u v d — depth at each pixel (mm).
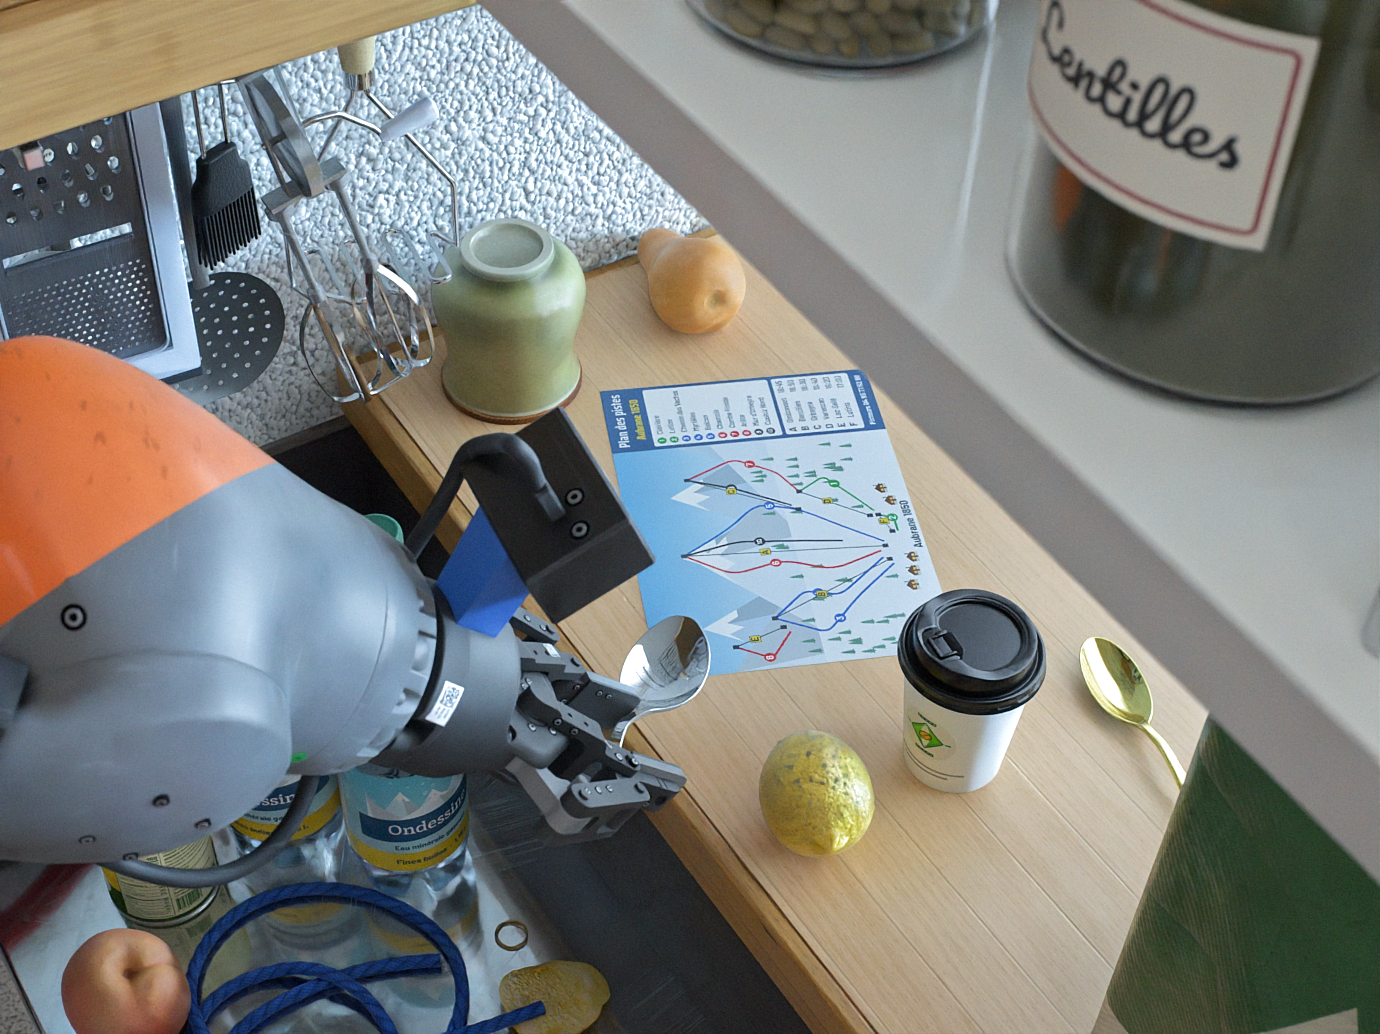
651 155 544
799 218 489
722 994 1245
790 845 1101
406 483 1360
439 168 1142
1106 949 1090
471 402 1360
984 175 507
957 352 458
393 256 1176
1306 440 442
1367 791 384
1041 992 1070
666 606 1253
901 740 1186
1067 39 414
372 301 1081
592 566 744
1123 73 401
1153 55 393
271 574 652
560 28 562
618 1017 1290
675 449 1351
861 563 1284
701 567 1277
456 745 776
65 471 614
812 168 506
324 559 689
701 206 530
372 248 1357
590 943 1328
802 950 1084
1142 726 1182
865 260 480
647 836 1254
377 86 1274
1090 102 413
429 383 1389
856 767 1102
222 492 644
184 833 647
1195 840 861
